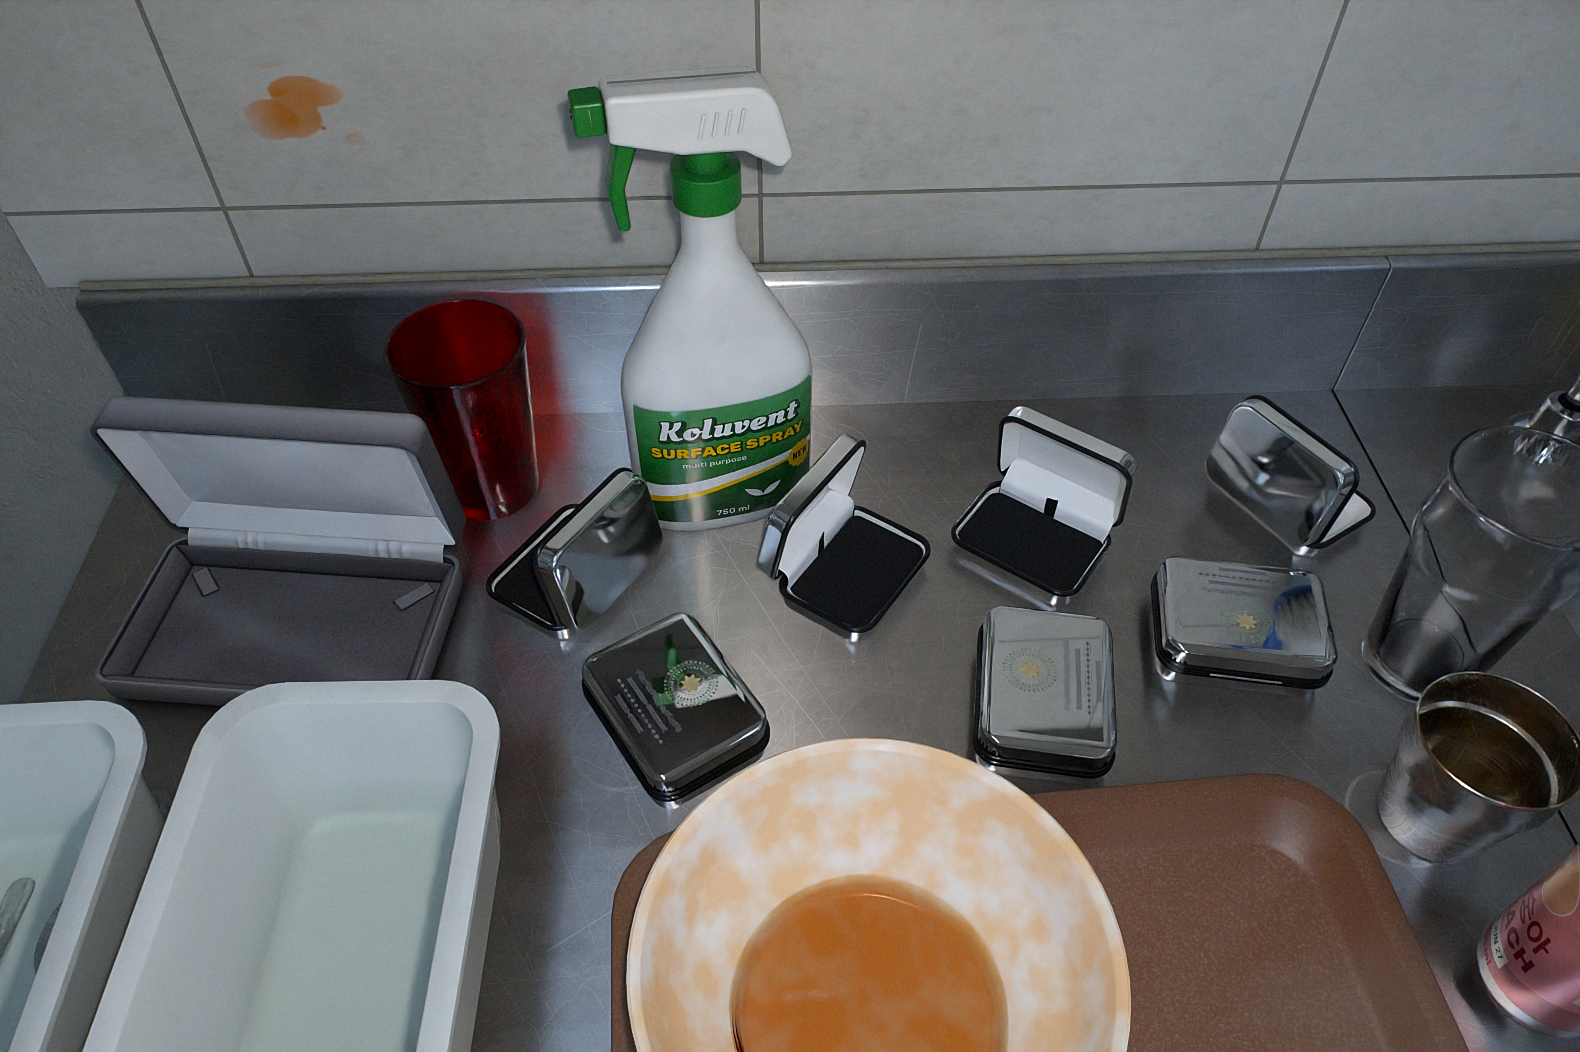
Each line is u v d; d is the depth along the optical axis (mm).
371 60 621
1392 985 525
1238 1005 531
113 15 597
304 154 660
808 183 690
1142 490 751
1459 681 567
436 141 658
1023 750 590
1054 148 680
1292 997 534
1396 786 573
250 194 678
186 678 642
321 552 688
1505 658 664
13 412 805
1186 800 579
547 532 713
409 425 607
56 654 664
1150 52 639
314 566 689
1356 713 639
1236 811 582
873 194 697
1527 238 745
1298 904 563
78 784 543
